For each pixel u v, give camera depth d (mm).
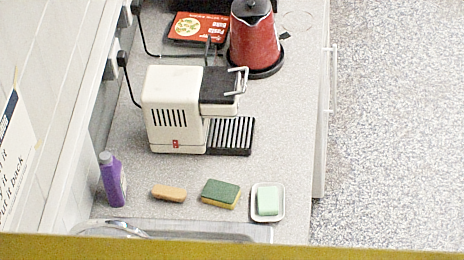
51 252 410
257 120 2738
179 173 2629
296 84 2821
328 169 3763
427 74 4065
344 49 4205
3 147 1932
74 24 2391
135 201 2576
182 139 2610
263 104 2777
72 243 413
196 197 2569
